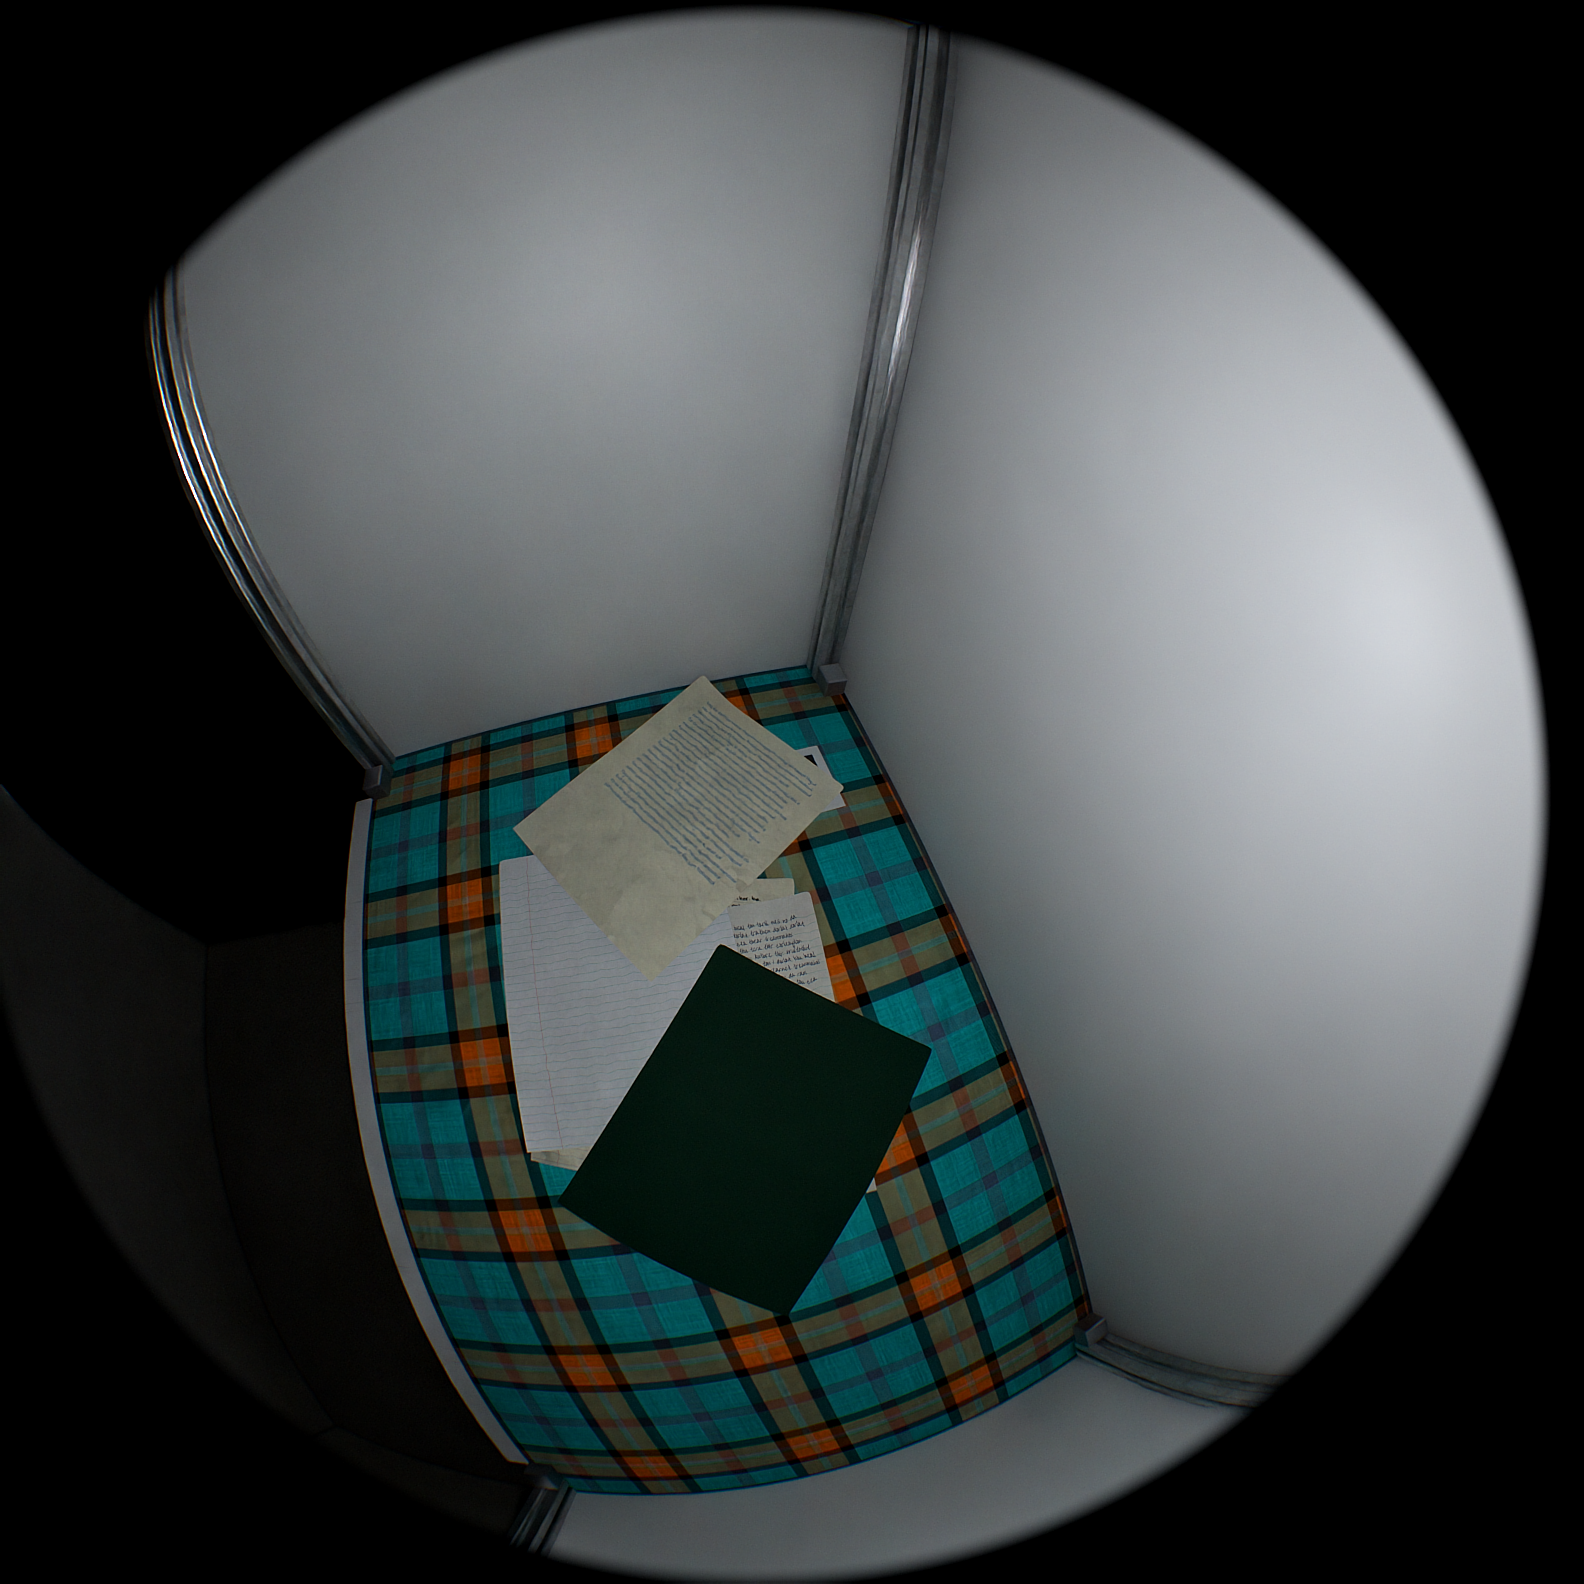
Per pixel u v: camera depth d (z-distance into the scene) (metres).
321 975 1.008
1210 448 0.111
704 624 0.507
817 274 0.217
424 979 0.371
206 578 0.298
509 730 0.528
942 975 0.413
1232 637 0.141
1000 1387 0.166
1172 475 0.138
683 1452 0.130
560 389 0.255
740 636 0.537
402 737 0.479
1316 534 0.078
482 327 0.188
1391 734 0.067
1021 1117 0.339
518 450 0.285
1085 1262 0.239
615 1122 0.328
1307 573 0.091
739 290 0.222
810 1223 0.292
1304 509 0.079
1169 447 0.132
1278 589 0.108
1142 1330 0.132
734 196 0.148
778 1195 0.304
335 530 0.260
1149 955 0.222
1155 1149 0.198
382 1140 0.280
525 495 0.320
